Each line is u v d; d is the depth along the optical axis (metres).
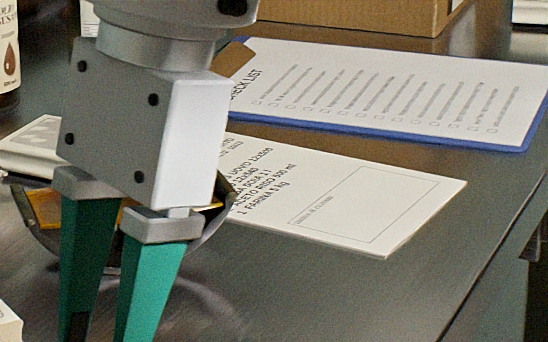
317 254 0.936
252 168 1.079
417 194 1.019
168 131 0.618
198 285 0.900
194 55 0.632
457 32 1.402
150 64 0.627
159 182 0.624
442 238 0.952
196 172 0.635
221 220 0.920
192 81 0.619
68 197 0.680
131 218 0.638
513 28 1.407
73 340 0.701
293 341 0.827
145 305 0.656
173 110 0.616
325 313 0.858
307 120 1.171
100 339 0.838
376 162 1.086
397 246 0.942
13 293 0.900
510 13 1.459
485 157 1.086
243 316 0.858
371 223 0.975
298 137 1.143
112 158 0.650
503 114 1.162
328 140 1.134
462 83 1.241
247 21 0.627
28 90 1.285
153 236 0.633
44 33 1.458
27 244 0.970
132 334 0.659
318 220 0.983
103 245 0.697
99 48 0.644
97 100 0.660
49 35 1.451
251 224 0.985
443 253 0.930
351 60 1.316
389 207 0.999
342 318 0.851
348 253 0.936
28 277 0.921
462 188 1.031
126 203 0.911
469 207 0.998
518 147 1.095
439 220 0.980
